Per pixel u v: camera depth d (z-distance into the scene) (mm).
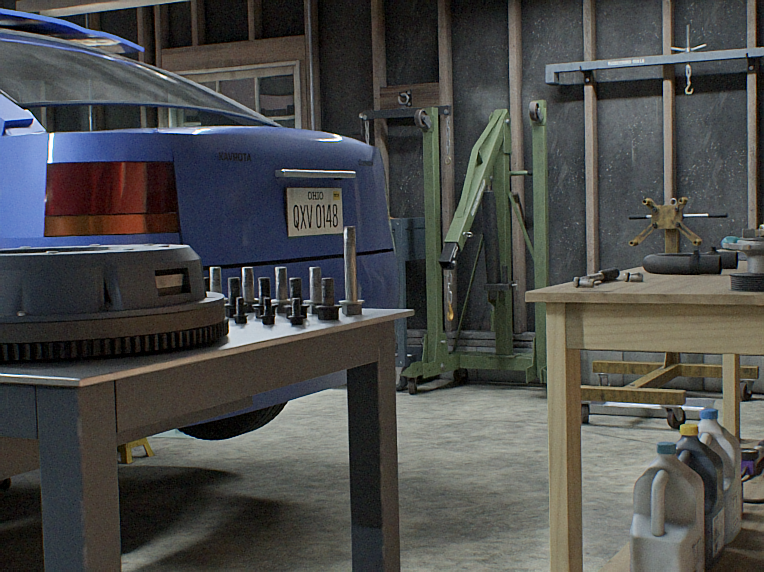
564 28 6232
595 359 6194
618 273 2494
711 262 2538
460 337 6533
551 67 6090
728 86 5874
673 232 5743
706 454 2489
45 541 804
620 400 5070
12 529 3679
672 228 5657
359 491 1188
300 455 4671
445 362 6134
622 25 6091
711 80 5911
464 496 3946
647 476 2339
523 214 6392
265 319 1084
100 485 802
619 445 4703
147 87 7405
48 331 837
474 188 5764
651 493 2335
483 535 3476
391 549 1195
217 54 7120
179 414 879
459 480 4177
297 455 4672
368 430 1178
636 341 2151
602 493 3939
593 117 6128
